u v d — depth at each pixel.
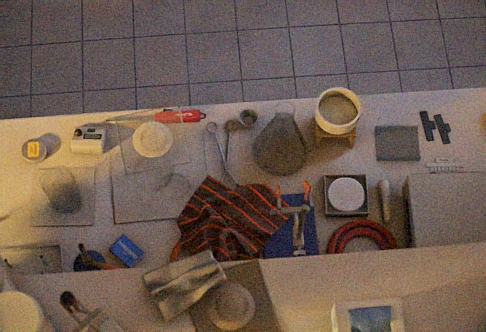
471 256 1.910
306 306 1.872
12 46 3.638
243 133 2.511
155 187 2.448
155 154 2.250
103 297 1.876
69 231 2.408
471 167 2.477
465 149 2.497
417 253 1.913
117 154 2.482
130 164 2.471
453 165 2.475
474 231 2.314
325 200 2.416
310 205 2.205
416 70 3.604
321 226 2.416
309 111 2.535
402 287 1.886
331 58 3.620
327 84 3.579
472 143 2.503
